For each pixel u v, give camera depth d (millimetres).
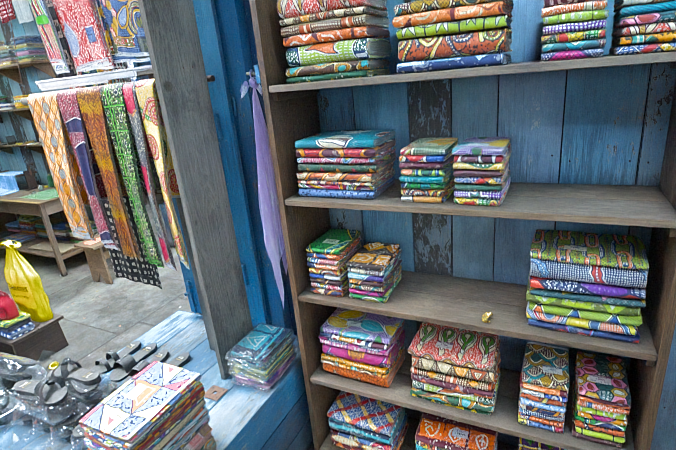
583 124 1343
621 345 1218
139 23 1571
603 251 1239
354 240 1690
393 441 1827
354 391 1715
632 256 1199
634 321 1200
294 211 1614
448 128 1529
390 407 1896
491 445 1637
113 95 1567
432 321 1444
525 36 1332
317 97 1710
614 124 1307
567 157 1394
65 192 1898
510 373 1716
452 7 1143
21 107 4455
